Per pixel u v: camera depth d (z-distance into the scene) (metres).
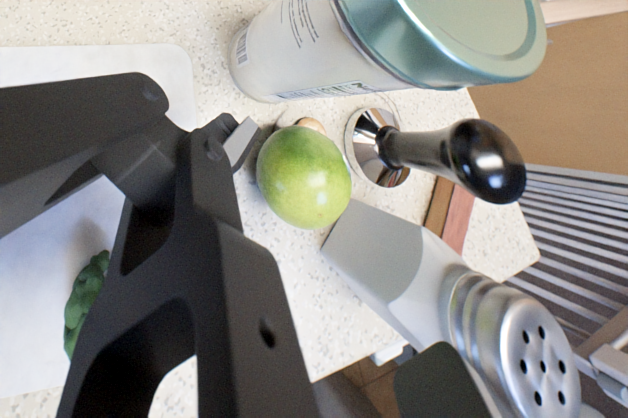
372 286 0.117
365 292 0.121
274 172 0.136
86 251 0.132
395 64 0.070
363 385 0.739
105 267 0.121
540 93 0.700
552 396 0.072
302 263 0.153
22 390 0.105
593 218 0.542
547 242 1.024
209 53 0.202
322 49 0.094
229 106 0.188
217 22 0.214
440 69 0.061
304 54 0.105
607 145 0.575
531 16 0.069
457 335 0.087
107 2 0.204
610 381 0.265
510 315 0.080
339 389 0.607
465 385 0.050
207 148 0.052
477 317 0.086
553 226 0.546
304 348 0.135
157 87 0.057
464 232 0.161
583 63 0.615
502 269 0.168
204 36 0.207
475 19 0.064
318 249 0.157
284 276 0.149
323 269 0.153
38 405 0.109
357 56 0.082
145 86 0.053
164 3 0.212
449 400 0.050
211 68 0.197
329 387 0.589
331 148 0.139
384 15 0.065
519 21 0.068
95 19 0.197
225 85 0.193
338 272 0.147
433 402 0.052
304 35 0.102
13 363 0.109
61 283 0.125
